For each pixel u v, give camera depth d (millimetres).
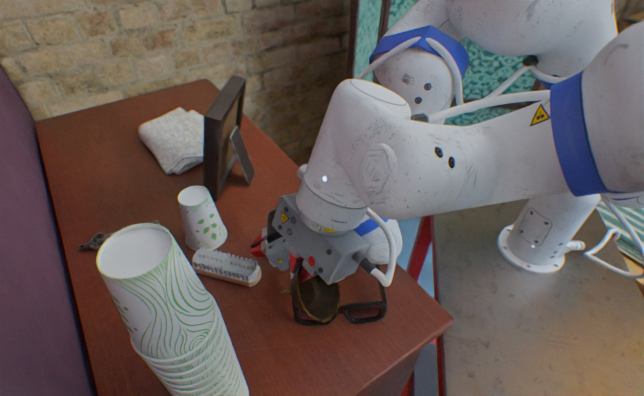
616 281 699
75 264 667
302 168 399
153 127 934
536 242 677
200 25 1210
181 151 862
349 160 294
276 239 577
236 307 608
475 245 760
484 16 383
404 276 656
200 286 319
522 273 710
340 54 1609
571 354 596
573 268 720
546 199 626
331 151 324
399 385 783
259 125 1588
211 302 344
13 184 617
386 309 568
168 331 294
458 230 789
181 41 1206
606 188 227
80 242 704
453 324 632
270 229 575
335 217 352
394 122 263
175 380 348
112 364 538
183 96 1126
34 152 892
